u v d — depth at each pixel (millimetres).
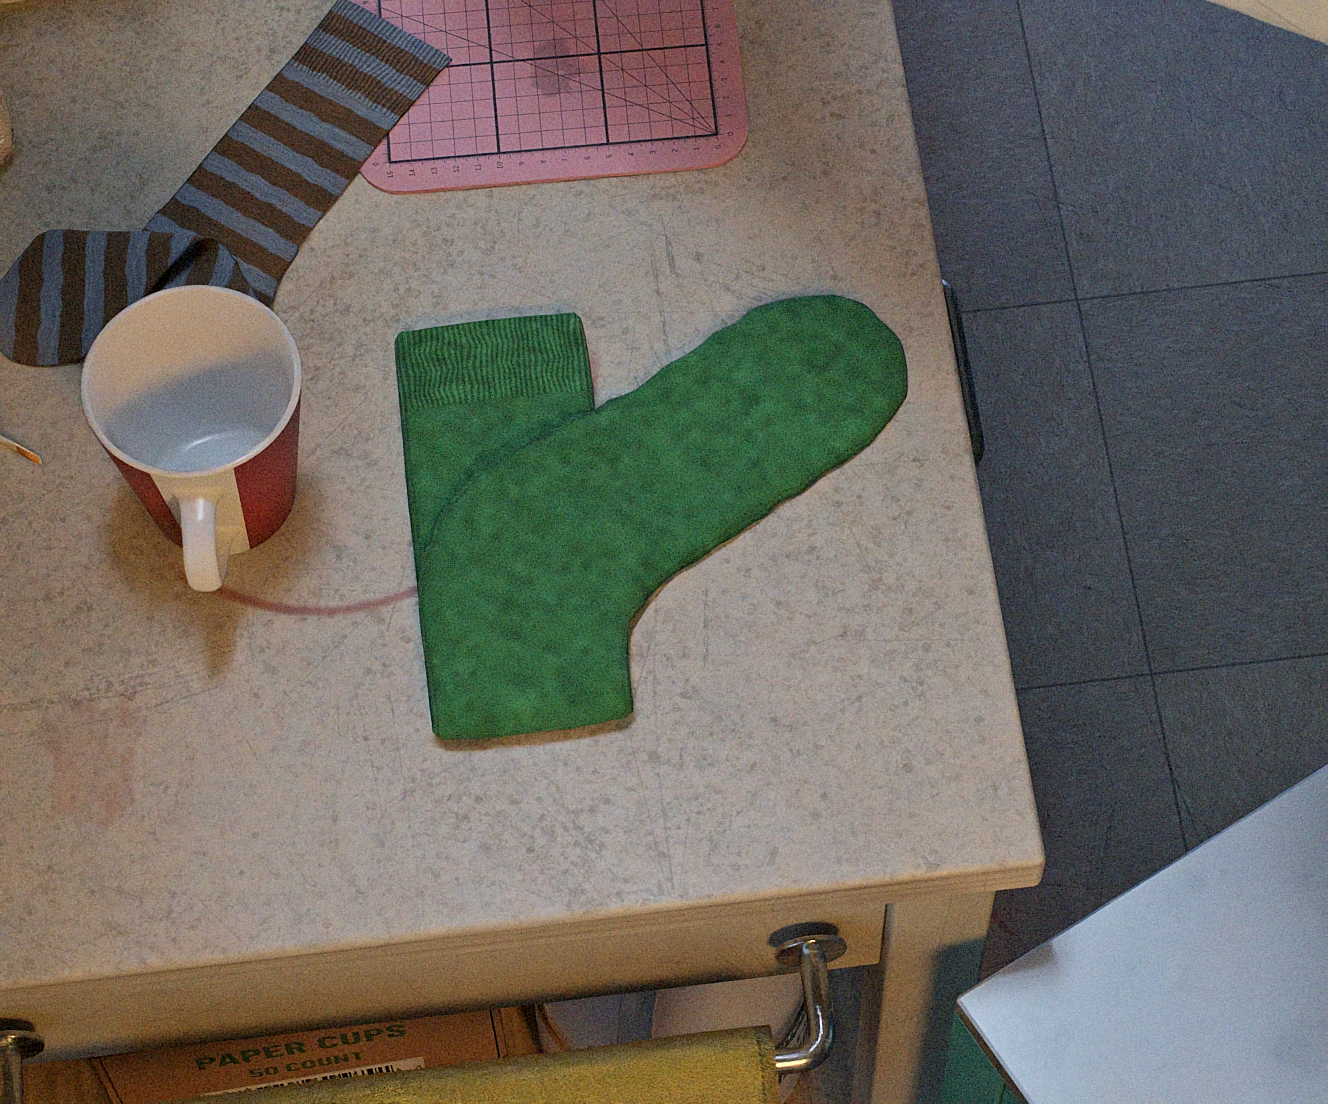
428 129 1593
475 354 1534
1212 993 1493
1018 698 2408
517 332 1539
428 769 1453
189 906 1427
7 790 1451
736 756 1454
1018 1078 1477
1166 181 2597
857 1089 1810
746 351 1534
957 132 2618
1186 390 2516
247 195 1578
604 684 1452
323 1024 1563
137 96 1607
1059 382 2520
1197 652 2422
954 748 1455
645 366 1539
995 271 2563
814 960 1513
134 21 1626
